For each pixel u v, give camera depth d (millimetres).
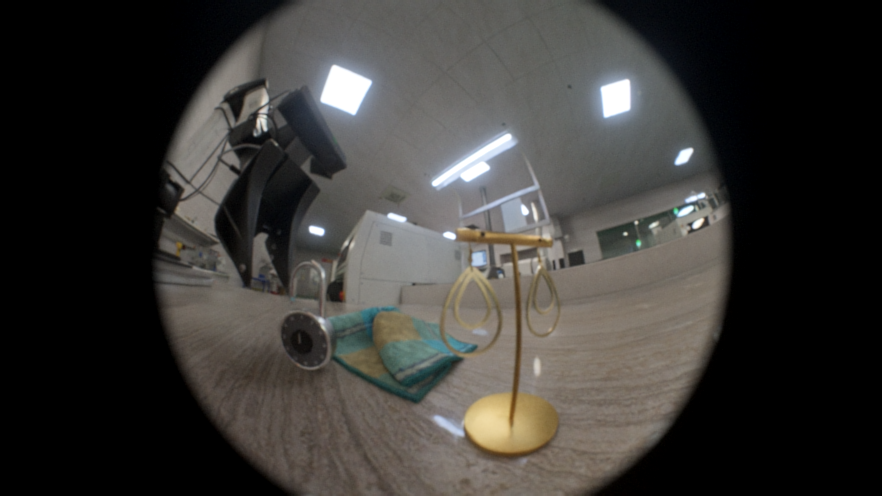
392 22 435
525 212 4542
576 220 4231
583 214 4039
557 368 75
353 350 119
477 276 61
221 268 644
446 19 456
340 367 86
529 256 6017
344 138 1913
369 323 161
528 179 3041
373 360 107
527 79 1054
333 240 6813
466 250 1951
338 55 642
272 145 62
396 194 3632
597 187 2782
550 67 781
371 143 2139
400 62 951
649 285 188
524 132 1906
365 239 1090
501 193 3657
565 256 4393
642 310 92
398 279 1214
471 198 3928
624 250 3603
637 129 834
